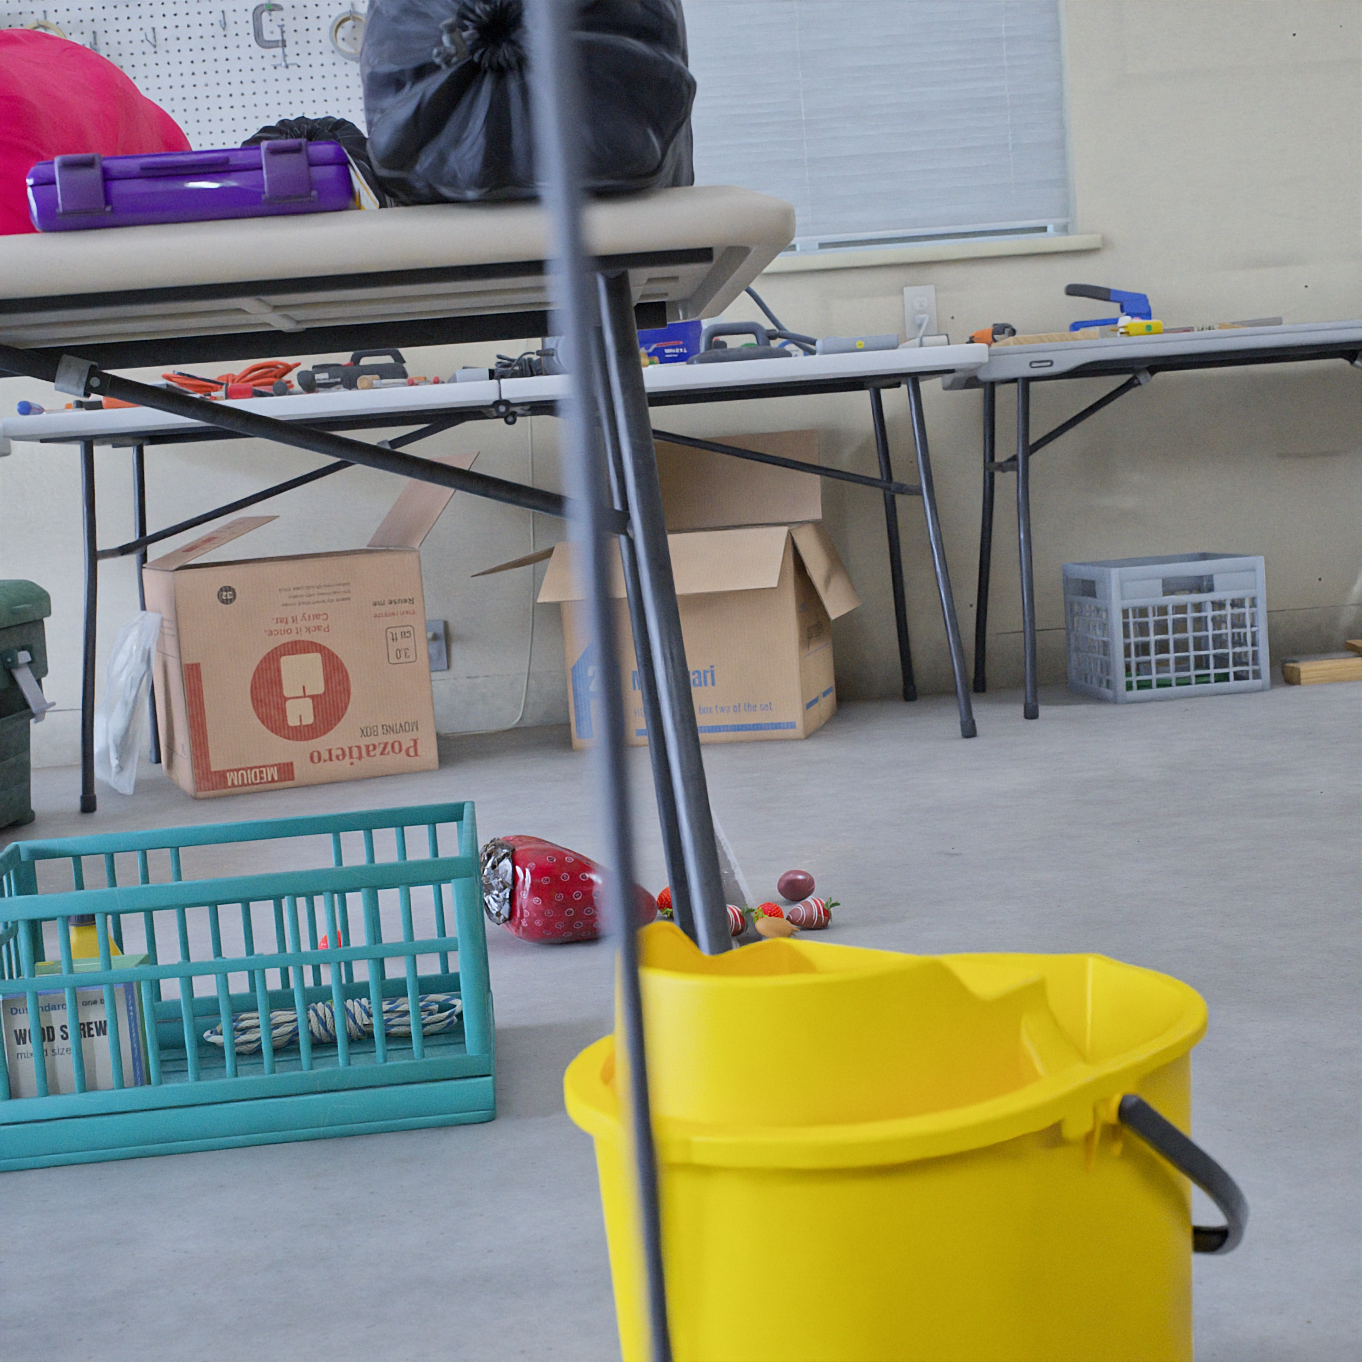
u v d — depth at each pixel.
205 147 4.633
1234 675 4.575
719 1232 0.946
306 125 1.958
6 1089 1.806
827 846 3.031
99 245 1.397
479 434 4.750
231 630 4.026
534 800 3.687
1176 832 2.930
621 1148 0.949
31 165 1.644
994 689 4.821
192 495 4.728
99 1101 1.811
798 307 4.762
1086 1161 0.990
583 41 1.347
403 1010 2.096
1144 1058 1.007
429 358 4.728
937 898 2.621
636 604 2.059
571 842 3.232
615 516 1.796
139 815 3.882
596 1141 1.025
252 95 4.628
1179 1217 1.061
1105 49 4.744
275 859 3.288
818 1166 0.913
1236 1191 1.057
